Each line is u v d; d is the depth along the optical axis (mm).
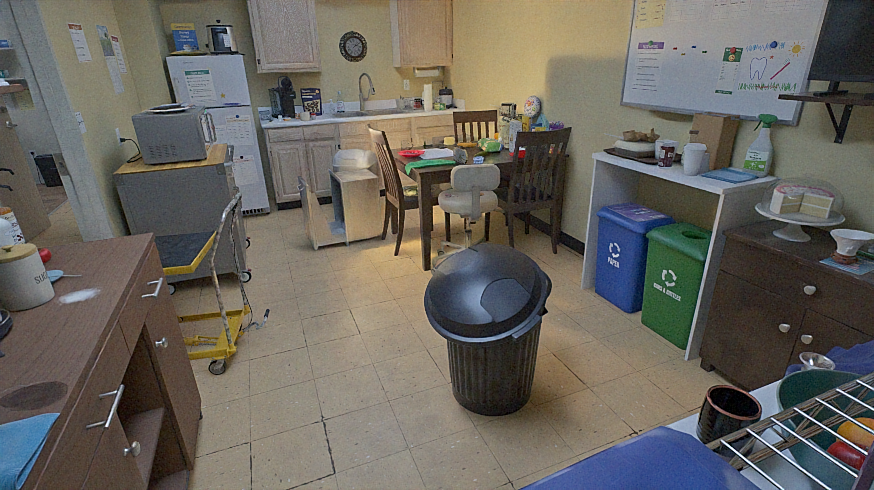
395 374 2313
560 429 1950
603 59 3047
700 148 2117
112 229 2700
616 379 2237
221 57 4028
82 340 1072
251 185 4499
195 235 2438
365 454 1853
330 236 3817
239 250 3153
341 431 1970
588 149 3336
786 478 669
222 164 2921
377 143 3452
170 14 4340
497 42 4266
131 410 1513
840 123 1870
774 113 2090
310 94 4870
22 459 730
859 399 327
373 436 1940
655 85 2674
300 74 4948
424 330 2674
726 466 102
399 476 1753
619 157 2603
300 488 1715
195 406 1889
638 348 2463
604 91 3088
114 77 3342
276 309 2940
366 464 1808
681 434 110
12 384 931
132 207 2816
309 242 3988
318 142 4664
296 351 2514
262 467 1807
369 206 3864
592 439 1896
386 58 5229
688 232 2433
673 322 2450
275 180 4654
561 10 3356
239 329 2691
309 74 4982
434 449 1868
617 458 103
